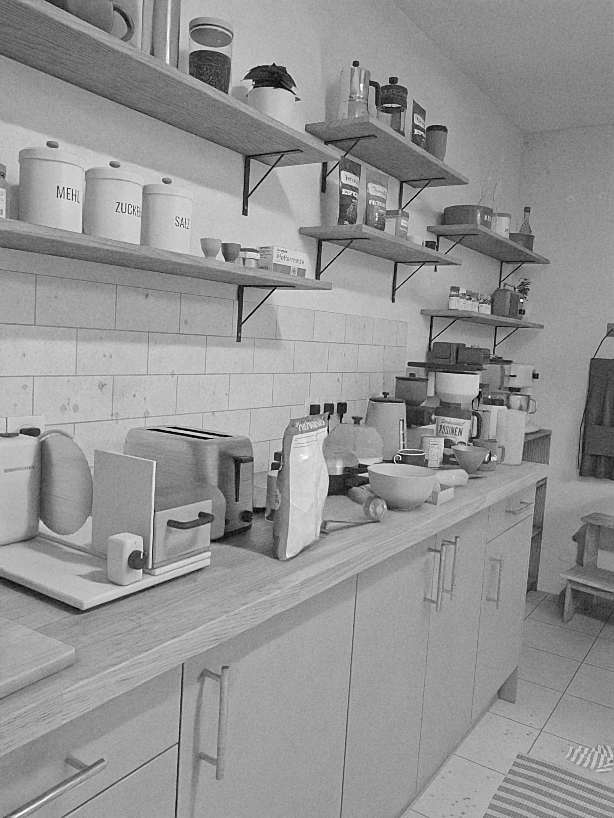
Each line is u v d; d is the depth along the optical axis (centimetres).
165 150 157.4
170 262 134.5
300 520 122.1
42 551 111.5
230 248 159.1
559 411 367.3
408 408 234.2
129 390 154.9
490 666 221.9
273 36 185.7
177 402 168.2
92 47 116.4
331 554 126.2
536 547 373.4
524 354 376.4
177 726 95.7
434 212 284.4
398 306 265.4
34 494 116.3
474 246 313.3
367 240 209.2
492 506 206.4
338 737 137.1
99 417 148.6
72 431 143.0
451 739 196.3
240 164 179.7
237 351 185.5
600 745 229.6
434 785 203.4
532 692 262.8
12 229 104.0
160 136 155.7
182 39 158.3
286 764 121.3
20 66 125.9
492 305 356.4
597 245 353.3
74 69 126.8
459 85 292.7
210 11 164.9
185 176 163.5
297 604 119.0
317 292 216.6
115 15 142.2
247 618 100.2
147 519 102.4
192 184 165.8
